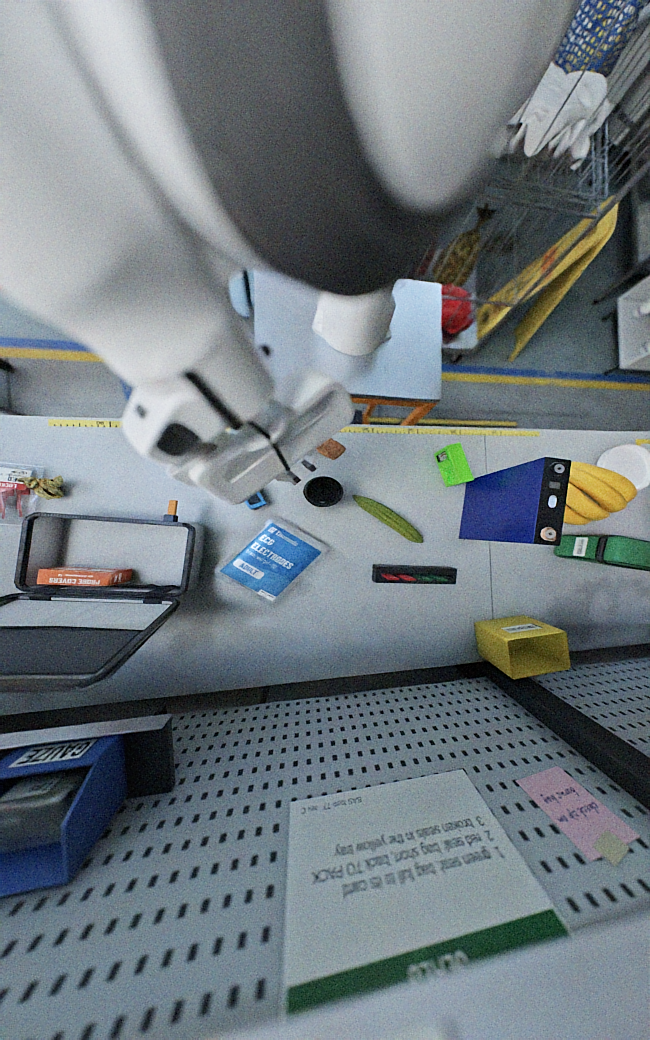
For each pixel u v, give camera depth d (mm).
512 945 185
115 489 419
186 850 247
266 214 63
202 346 120
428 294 557
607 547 430
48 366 1188
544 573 531
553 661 466
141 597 365
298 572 444
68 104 66
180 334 114
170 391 136
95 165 73
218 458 207
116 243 84
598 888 213
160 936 195
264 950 187
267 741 372
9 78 59
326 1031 79
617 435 553
